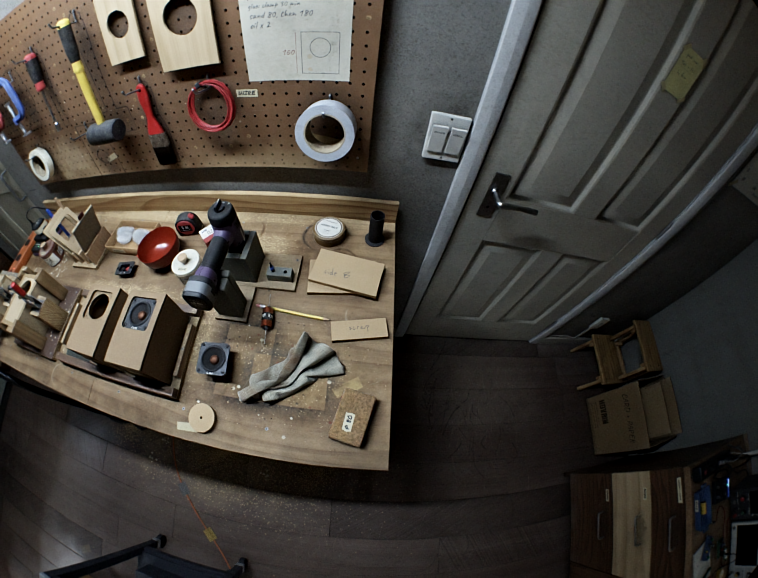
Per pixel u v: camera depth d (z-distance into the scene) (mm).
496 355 1539
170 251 607
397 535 1028
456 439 1288
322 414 518
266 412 508
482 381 1455
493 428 1323
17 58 235
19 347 458
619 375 1277
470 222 806
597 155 550
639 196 621
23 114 337
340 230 716
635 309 1199
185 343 527
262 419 500
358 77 453
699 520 380
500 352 1550
